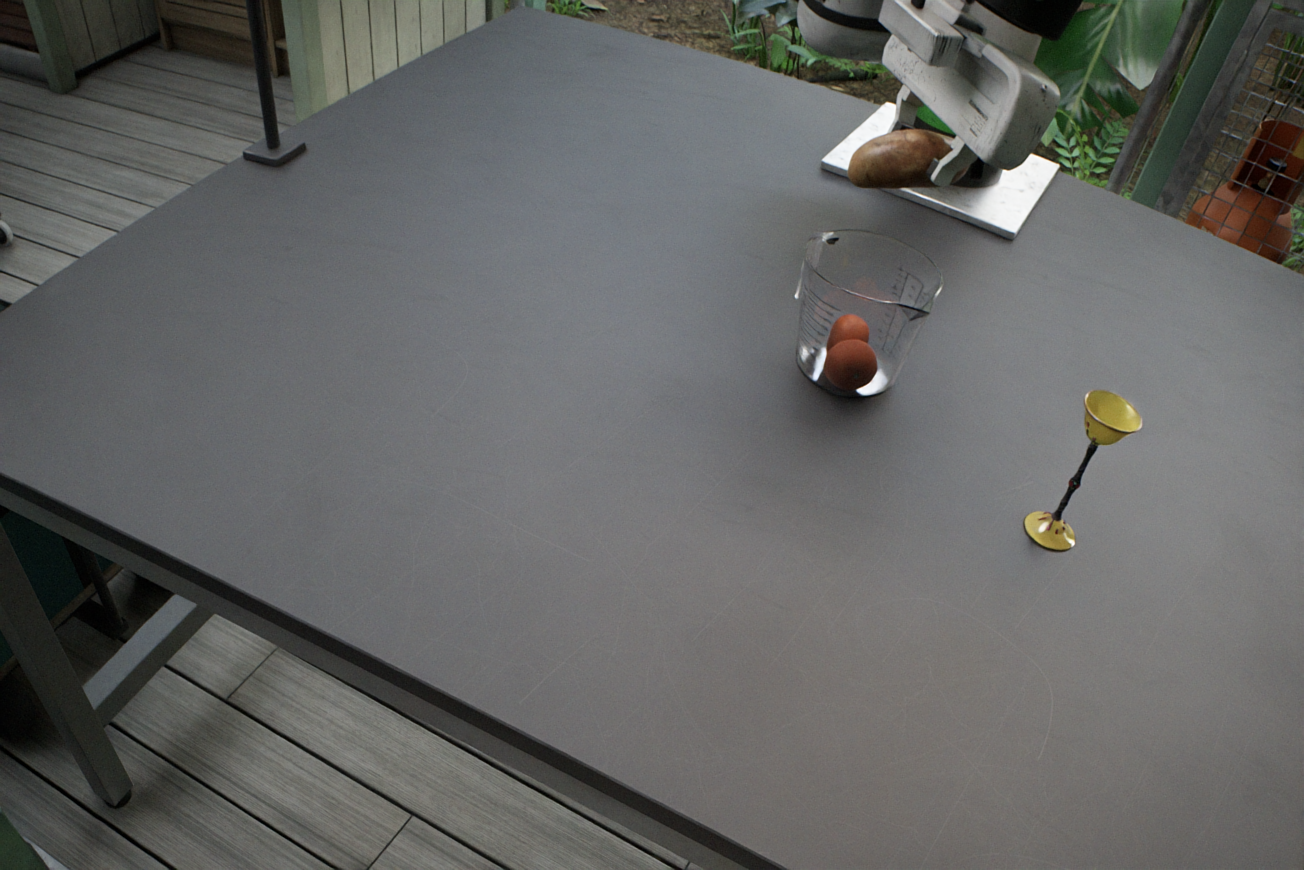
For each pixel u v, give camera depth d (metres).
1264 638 0.888
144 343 1.011
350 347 1.011
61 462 0.919
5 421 0.949
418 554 0.872
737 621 0.852
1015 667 0.847
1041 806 0.782
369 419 0.955
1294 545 0.956
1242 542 0.950
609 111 1.311
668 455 0.947
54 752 1.699
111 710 1.509
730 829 0.758
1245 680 0.860
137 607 1.856
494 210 1.156
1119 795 0.791
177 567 0.872
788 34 3.572
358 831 1.653
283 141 1.218
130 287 1.063
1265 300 1.198
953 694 0.829
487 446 0.942
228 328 1.024
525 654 0.825
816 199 1.213
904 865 0.751
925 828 0.767
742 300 1.082
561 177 1.205
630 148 1.255
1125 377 1.071
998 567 0.903
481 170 1.207
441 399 0.973
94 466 0.917
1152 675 0.854
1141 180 2.405
